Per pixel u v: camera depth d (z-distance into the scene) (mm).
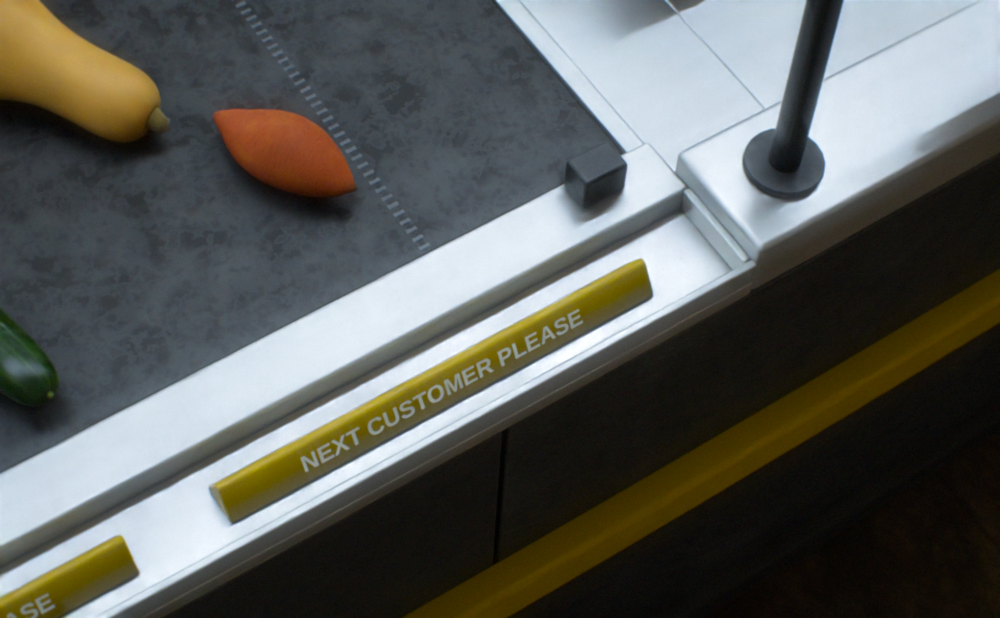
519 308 1571
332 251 1580
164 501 1463
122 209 1595
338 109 1661
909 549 2411
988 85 1662
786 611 2359
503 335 1520
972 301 1924
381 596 1644
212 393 1489
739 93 1689
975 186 1727
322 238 1587
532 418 1543
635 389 1621
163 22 1709
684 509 1841
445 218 1602
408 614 1711
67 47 1594
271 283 1561
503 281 1556
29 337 1477
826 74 1706
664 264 1601
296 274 1566
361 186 1617
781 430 1841
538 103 1673
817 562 2397
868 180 1598
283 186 1582
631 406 1644
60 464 1449
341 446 1477
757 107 1681
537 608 1900
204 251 1575
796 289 1661
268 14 1718
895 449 2209
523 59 1700
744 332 1666
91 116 1591
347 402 1517
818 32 1439
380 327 1528
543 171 1633
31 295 1545
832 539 2415
